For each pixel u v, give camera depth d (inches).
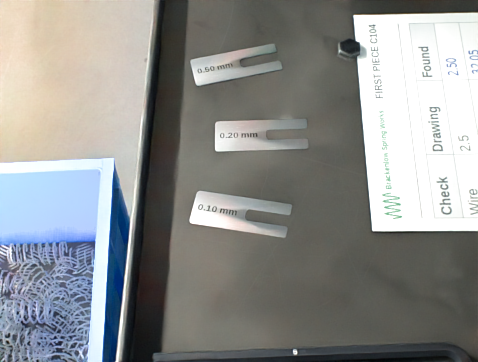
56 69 61.52
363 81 19.92
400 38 20.56
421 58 20.21
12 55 62.39
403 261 17.44
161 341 16.74
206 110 19.68
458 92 19.64
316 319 16.85
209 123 19.48
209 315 16.99
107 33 63.14
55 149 57.80
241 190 18.50
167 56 20.59
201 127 19.43
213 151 19.07
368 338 16.60
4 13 64.64
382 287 17.16
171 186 18.63
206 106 19.74
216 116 19.58
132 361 16.55
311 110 19.56
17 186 46.93
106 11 64.31
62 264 50.75
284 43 20.65
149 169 18.89
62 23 63.85
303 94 19.81
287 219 18.07
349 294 17.11
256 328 16.81
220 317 16.96
